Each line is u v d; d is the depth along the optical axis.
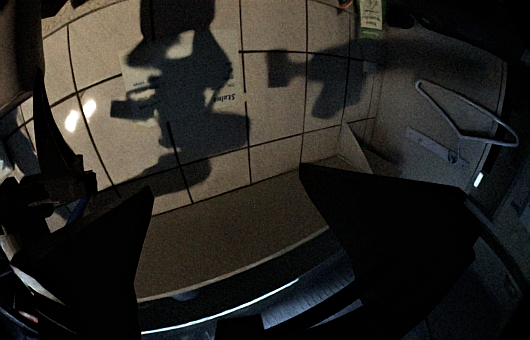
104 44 0.181
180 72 0.271
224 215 0.389
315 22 0.315
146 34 0.210
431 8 0.126
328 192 0.080
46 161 0.058
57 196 0.068
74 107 0.202
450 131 0.325
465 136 0.257
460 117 0.279
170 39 0.232
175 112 0.303
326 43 0.355
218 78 0.306
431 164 0.416
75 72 0.175
